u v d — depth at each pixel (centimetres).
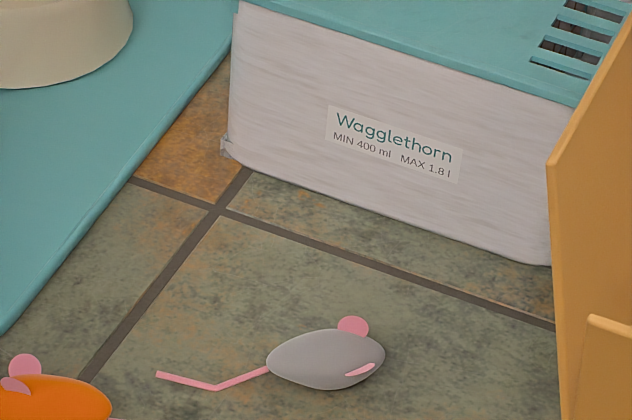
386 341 80.6
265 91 84.6
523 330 82.2
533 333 82.1
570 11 85.6
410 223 86.6
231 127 87.5
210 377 77.7
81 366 77.3
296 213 86.5
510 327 82.3
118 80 92.7
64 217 84.2
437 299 83.1
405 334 81.1
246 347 79.3
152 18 97.2
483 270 85.0
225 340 79.5
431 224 86.0
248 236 84.9
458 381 79.2
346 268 84.0
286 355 76.5
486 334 81.7
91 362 77.7
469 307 83.0
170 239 84.1
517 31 83.8
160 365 77.9
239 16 82.7
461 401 78.3
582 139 45.4
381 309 82.2
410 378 79.0
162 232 84.4
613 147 48.6
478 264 85.3
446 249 85.8
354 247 85.1
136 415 75.5
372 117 83.1
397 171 84.6
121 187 86.2
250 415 76.3
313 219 86.3
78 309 79.9
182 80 93.3
